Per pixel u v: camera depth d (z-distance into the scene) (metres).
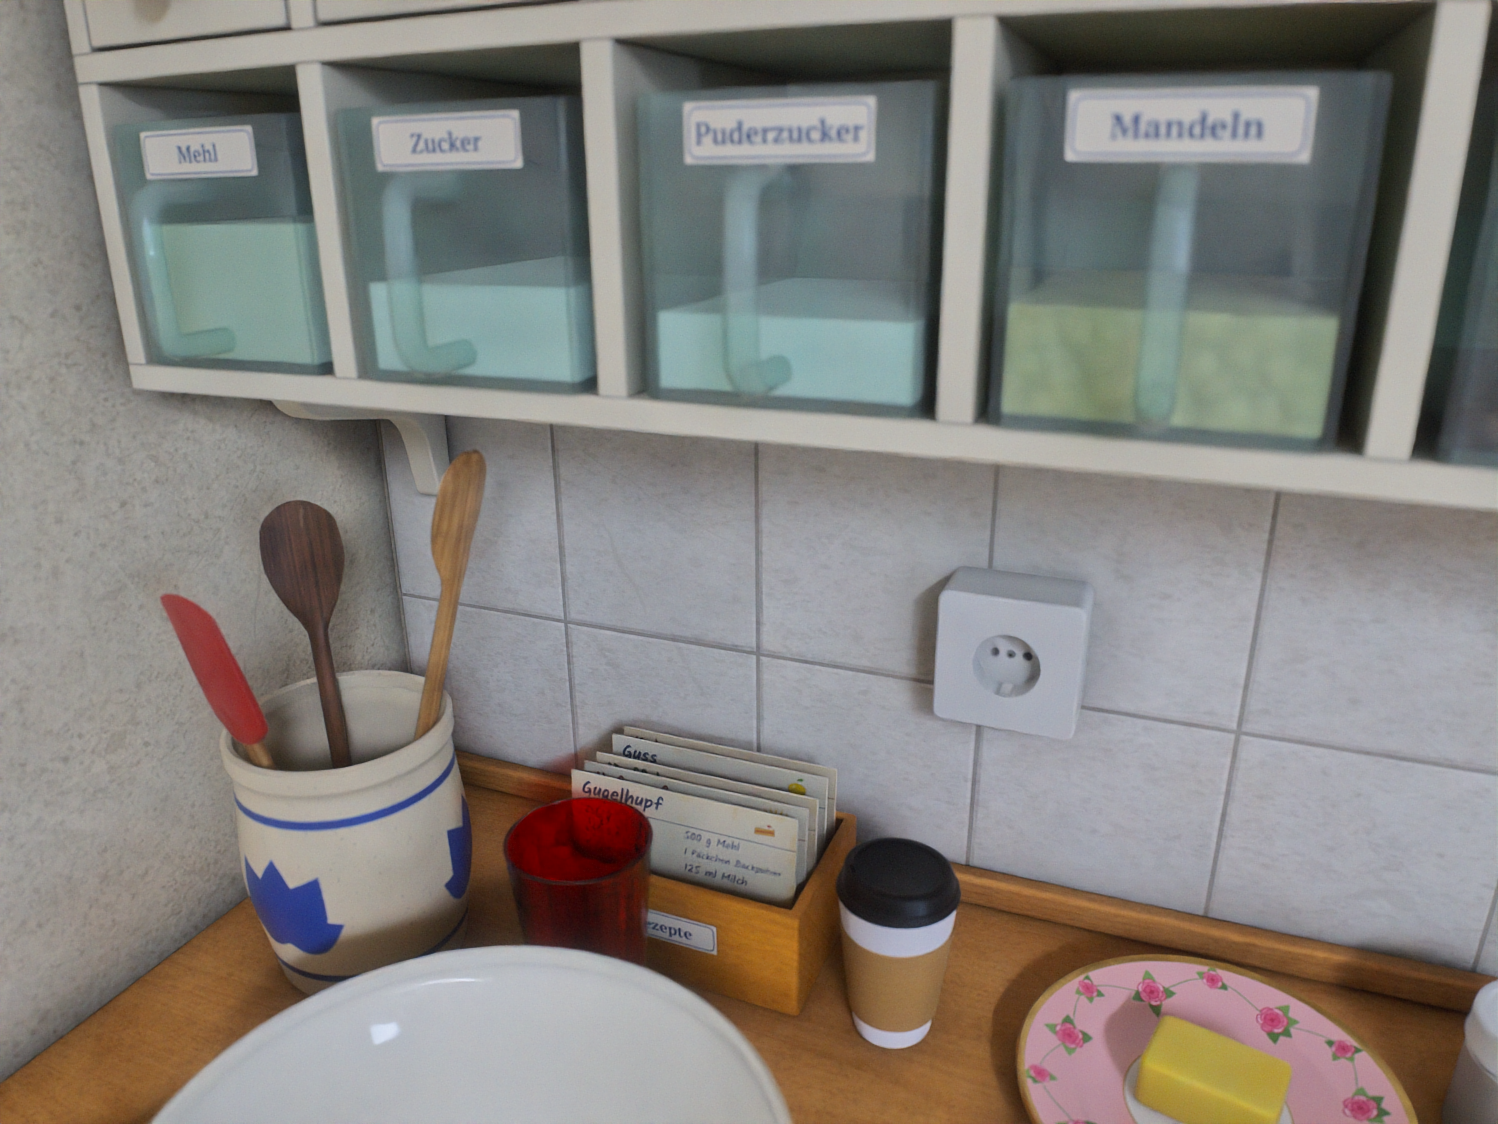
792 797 0.624
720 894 0.601
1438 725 0.563
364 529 0.791
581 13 0.407
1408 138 0.334
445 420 0.753
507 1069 0.484
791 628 0.699
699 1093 0.446
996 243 0.404
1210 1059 0.520
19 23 0.509
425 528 0.792
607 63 0.410
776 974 0.599
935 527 0.638
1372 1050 0.543
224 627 0.680
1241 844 0.628
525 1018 0.484
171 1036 0.588
